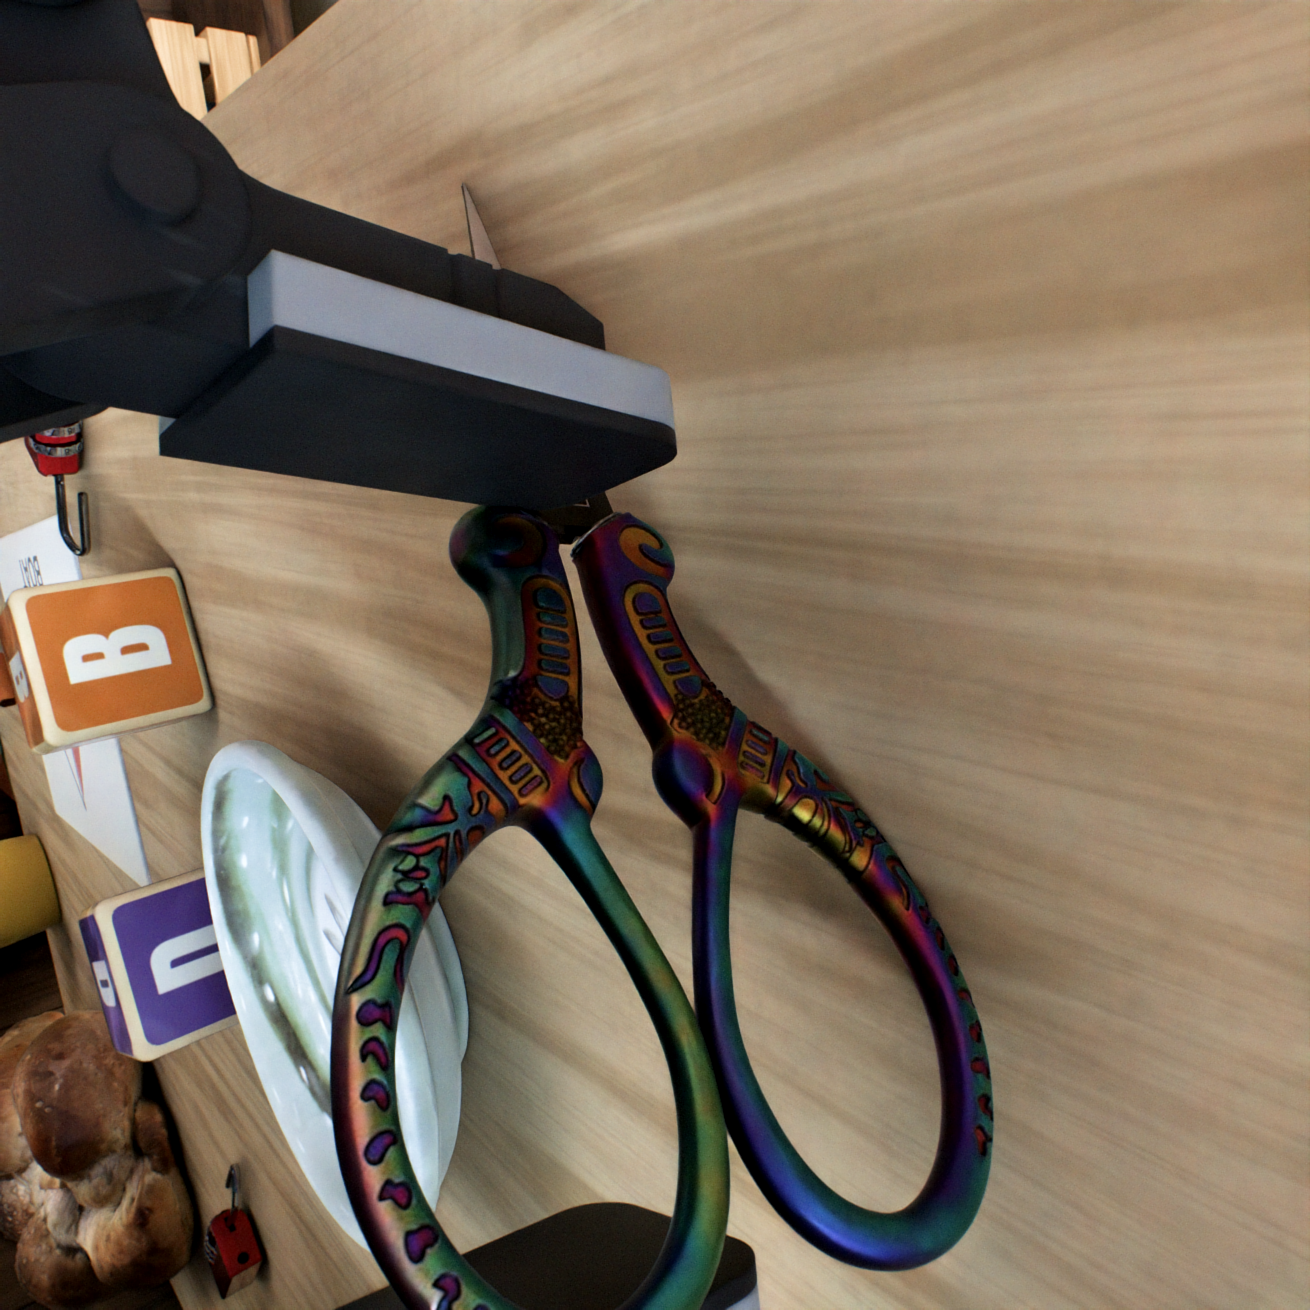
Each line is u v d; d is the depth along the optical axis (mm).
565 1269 80
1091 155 72
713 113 98
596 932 146
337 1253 294
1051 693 83
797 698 106
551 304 86
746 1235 133
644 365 86
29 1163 489
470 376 74
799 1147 121
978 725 89
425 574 164
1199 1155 81
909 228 84
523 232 125
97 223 57
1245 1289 81
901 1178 108
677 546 115
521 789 83
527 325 83
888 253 86
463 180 133
